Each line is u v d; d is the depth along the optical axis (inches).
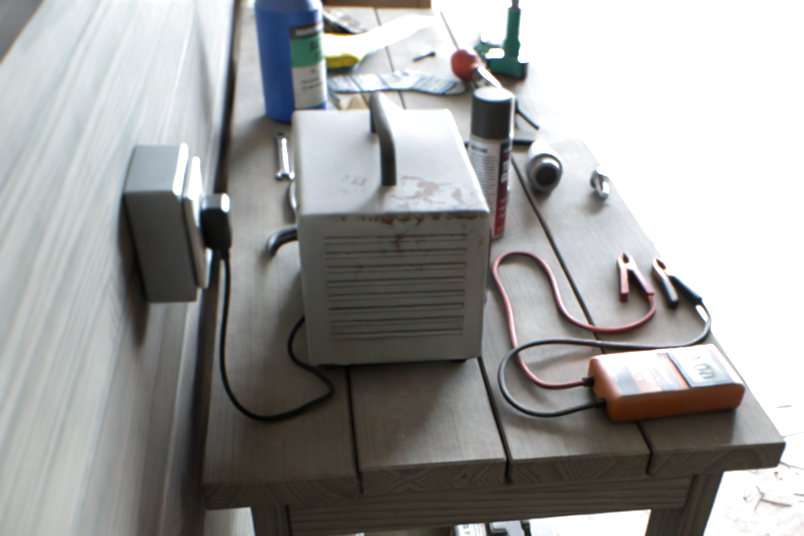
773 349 106.20
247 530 58.59
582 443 36.82
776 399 98.63
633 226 51.91
